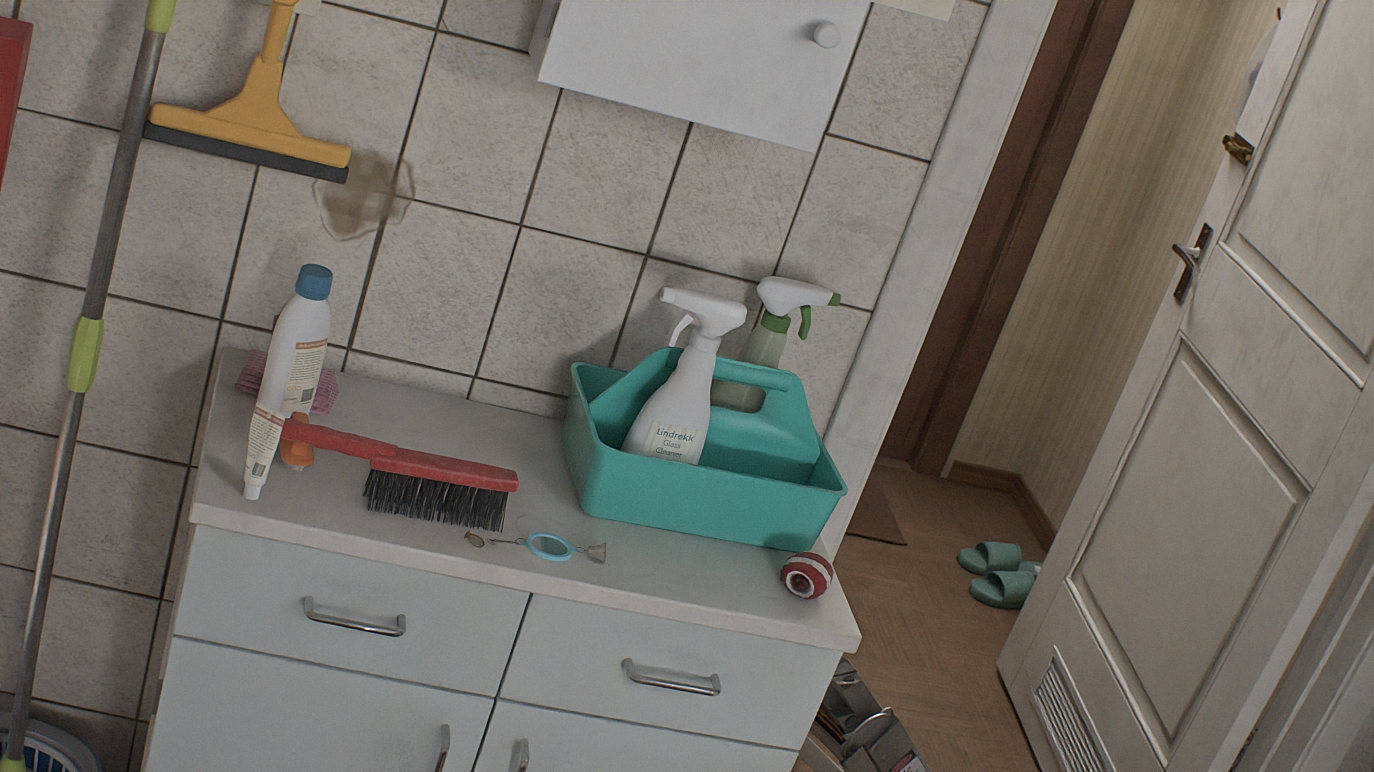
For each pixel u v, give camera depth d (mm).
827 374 2229
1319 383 2769
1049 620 3537
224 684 1875
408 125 2016
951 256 2162
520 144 2042
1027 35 2045
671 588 1909
